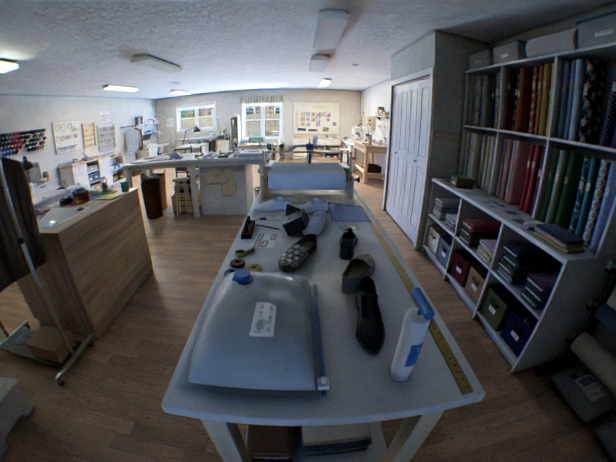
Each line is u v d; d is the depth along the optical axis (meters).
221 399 0.518
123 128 7.104
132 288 2.222
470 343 1.759
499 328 1.702
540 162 1.623
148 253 2.552
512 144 1.963
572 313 1.258
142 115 8.124
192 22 2.191
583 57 1.105
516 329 1.466
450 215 2.566
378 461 0.901
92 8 1.407
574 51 1.084
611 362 0.919
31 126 3.668
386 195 4.533
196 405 0.493
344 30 2.691
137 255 2.332
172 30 2.316
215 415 0.480
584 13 1.119
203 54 3.562
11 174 1.002
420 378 0.574
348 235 1.329
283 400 0.530
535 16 1.405
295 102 9.193
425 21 2.098
